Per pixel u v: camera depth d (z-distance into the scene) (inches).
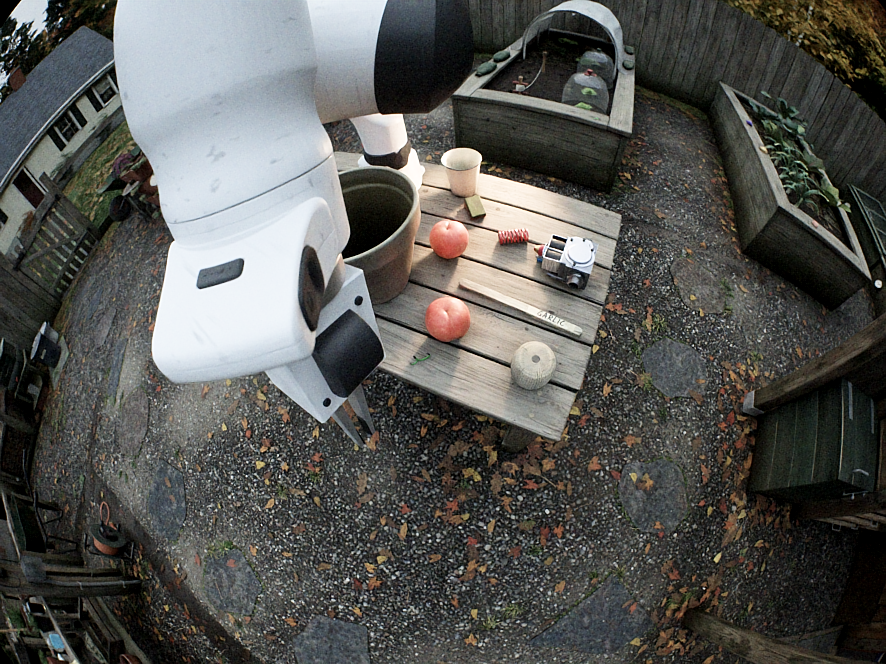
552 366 20.67
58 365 71.24
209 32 2.04
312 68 3.73
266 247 4.15
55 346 71.05
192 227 3.85
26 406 60.38
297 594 42.44
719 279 61.17
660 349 55.70
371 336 7.39
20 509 25.25
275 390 59.47
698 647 29.44
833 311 53.04
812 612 21.83
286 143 3.94
